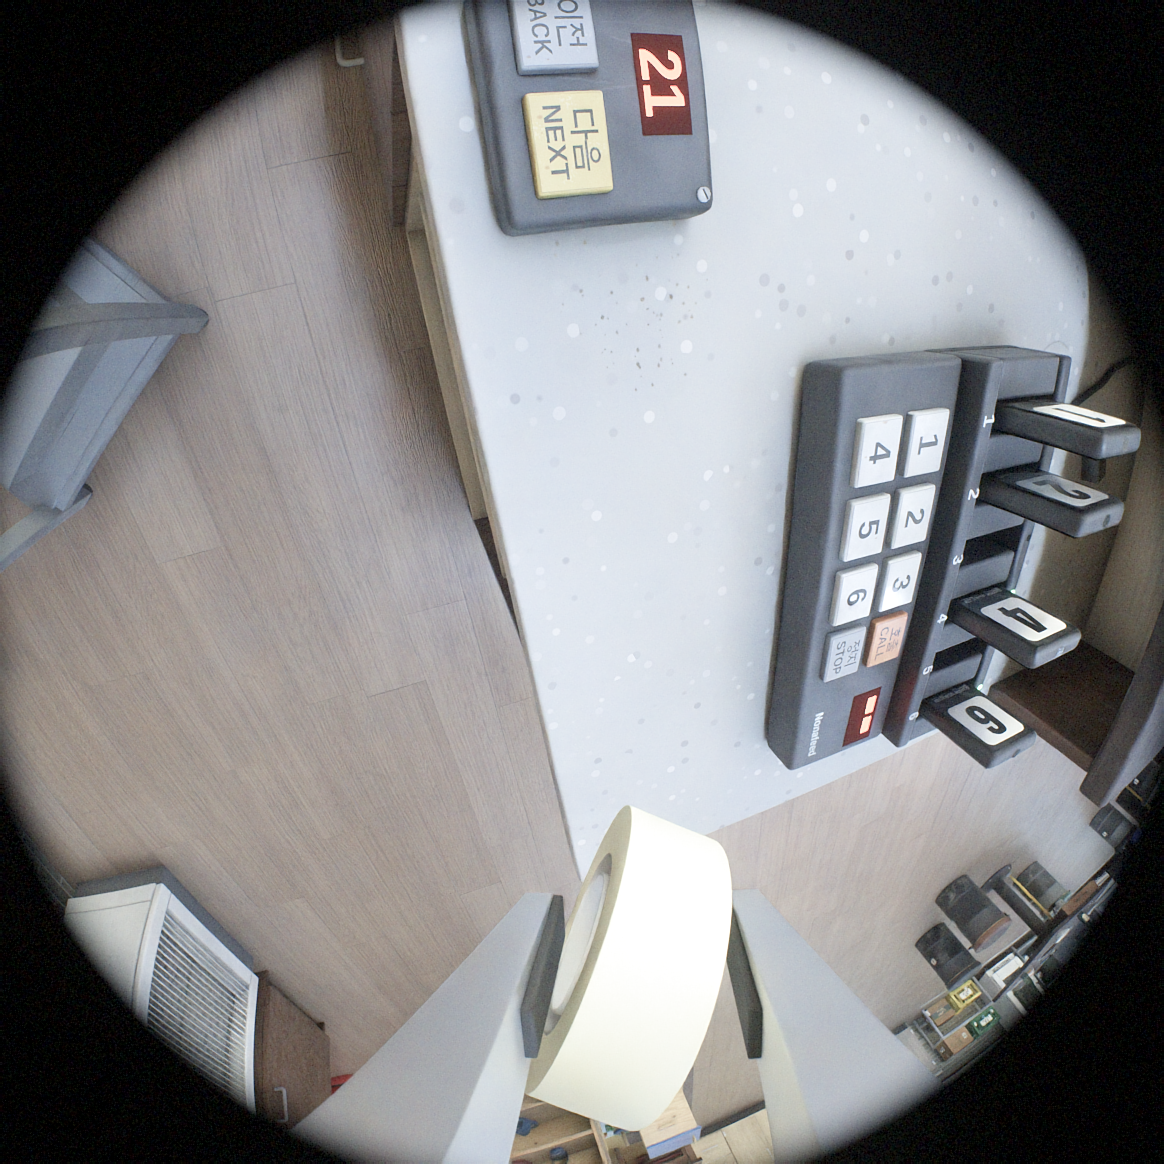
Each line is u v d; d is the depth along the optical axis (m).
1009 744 0.329
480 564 1.246
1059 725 0.437
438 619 1.277
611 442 0.265
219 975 1.425
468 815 1.607
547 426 0.252
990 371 0.255
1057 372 0.274
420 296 0.873
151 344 0.740
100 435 0.779
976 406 0.268
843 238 0.251
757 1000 0.069
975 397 0.267
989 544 0.343
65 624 1.003
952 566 0.312
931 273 0.275
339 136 0.799
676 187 0.199
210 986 1.311
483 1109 0.052
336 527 1.108
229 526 1.037
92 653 1.049
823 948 3.120
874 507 0.284
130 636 1.063
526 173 0.182
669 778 0.399
